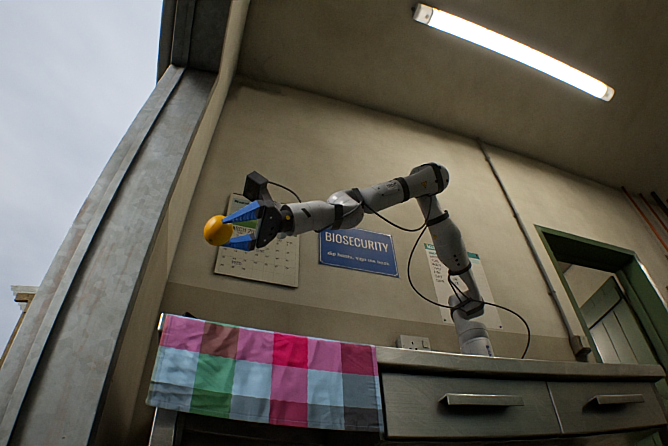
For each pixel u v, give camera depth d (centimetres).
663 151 287.4
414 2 217.4
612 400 88.4
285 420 66.1
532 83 251.5
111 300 78.5
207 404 64.1
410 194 111.8
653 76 242.2
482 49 236.4
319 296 146.4
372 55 240.4
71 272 78.3
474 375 87.5
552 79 248.8
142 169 107.6
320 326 137.5
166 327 71.6
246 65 243.0
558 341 164.9
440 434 75.2
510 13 219.7
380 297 154.4
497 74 247.9
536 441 82.3
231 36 169.5
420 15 214.1
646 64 236.4
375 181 207.2
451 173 237.2
